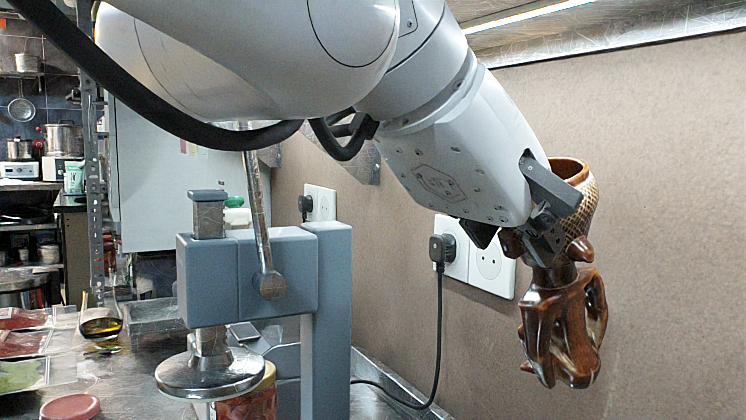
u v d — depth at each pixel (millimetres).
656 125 500
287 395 816
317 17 169
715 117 453
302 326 599
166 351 1116
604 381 565
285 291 509
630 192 527
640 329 524
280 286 506
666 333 501
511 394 693
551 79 609
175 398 504
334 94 187
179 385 502
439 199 383
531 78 636
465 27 546
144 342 1162
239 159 1514
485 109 307
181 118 166
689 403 484
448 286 805
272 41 162
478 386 752
